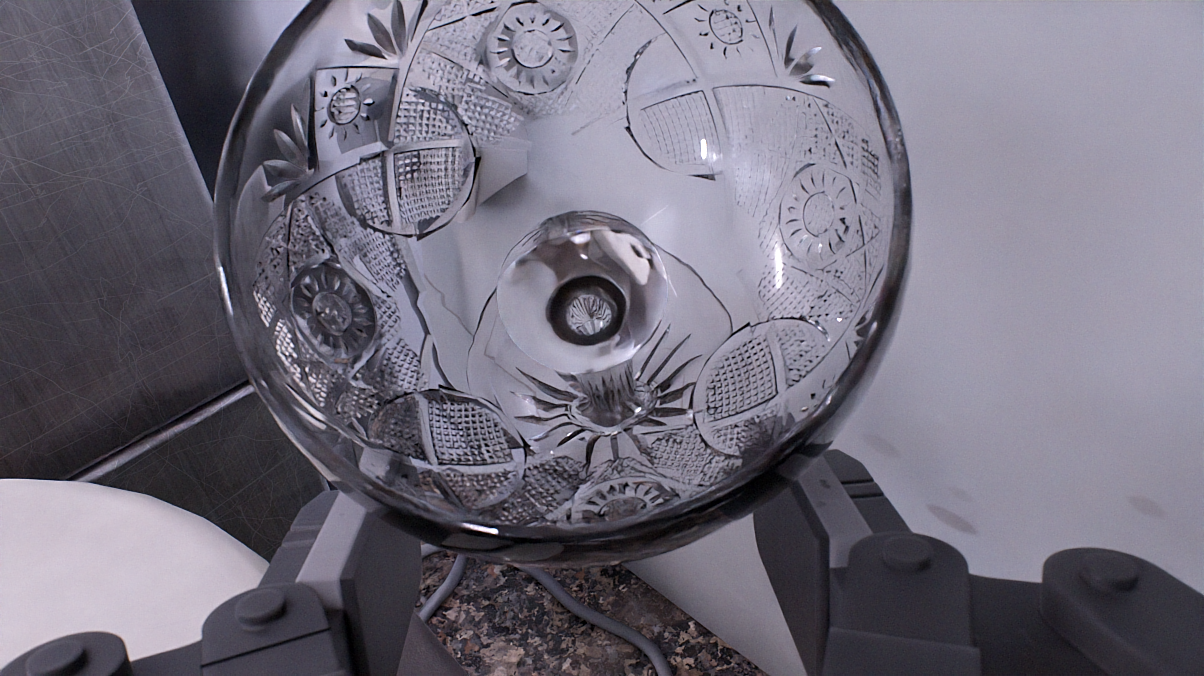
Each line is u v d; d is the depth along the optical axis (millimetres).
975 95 209
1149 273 199
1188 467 215
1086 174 199
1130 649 82
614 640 443
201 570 199
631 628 440
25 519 216
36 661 89
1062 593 90
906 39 215
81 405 493
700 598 430
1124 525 236
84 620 186
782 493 122
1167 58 177
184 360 525
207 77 596
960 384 253
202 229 503
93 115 445
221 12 525
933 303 246
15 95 420
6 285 446
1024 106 202
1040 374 232
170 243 494
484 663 440
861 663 75
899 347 263
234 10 510
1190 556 226
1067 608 89
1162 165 187
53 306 465
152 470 537
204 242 507
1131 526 234
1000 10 195
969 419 256
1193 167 183
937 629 86
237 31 521
